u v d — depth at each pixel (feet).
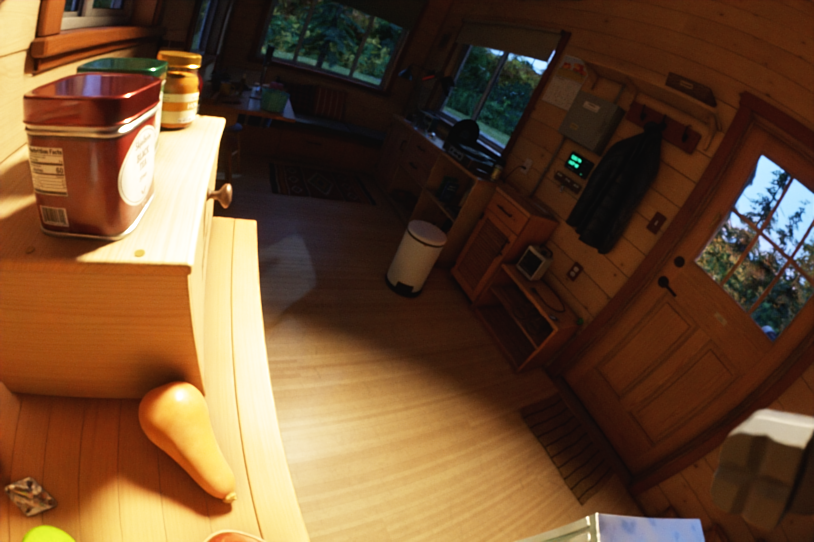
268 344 4.415
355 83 10.700
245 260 1.517
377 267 7.162
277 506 0.731
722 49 3.010
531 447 4.651
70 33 0.789
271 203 7.537
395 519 3.068
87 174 0.398
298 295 5.486
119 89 0.394
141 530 0.469
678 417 4.140
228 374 1.013
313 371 4.390
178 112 0.990
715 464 3.094
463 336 6.395
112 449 0.592
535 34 6.577
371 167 11.450
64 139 0.333
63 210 0.406
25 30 0.460
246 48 8.295
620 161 4.671
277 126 8.930
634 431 4.825
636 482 4.263
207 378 0.959
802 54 1.683
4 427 0.361
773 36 2.051
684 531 0.928
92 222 0.457
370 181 11.307
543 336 6.039
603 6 4.917
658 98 4.257
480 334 6.665
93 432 0.587
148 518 0.508
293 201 8.039
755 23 2.259
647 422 4.649
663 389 4.526
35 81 0.721
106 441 0.596
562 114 6.267
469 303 7.461
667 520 0.986
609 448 5.117
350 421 3.982
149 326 0.627
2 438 0.333
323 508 2.888
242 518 0.655
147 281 0.555
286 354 4.420
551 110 6.516
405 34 10.338
